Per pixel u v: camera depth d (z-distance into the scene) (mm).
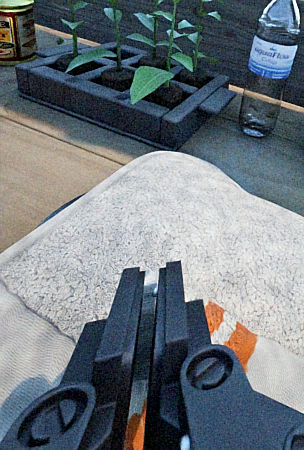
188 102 278
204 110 276
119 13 279
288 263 151
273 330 126
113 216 148
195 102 281
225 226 157
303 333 128
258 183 245
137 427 79
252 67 281
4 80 311
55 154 226
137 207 154
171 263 88
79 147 241
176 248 133
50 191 194
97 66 323
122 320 62
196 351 56
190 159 219
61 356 101
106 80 276
